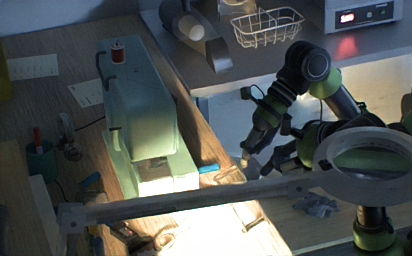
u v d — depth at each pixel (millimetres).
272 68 2858
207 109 2847
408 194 1342
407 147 1420
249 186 1347
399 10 3054
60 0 3136
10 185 2057
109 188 2378
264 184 1353
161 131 2170
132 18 3188
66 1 3144
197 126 2603
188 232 2216
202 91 2786
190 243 2184
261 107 1974
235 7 3208
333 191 1361
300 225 3386
